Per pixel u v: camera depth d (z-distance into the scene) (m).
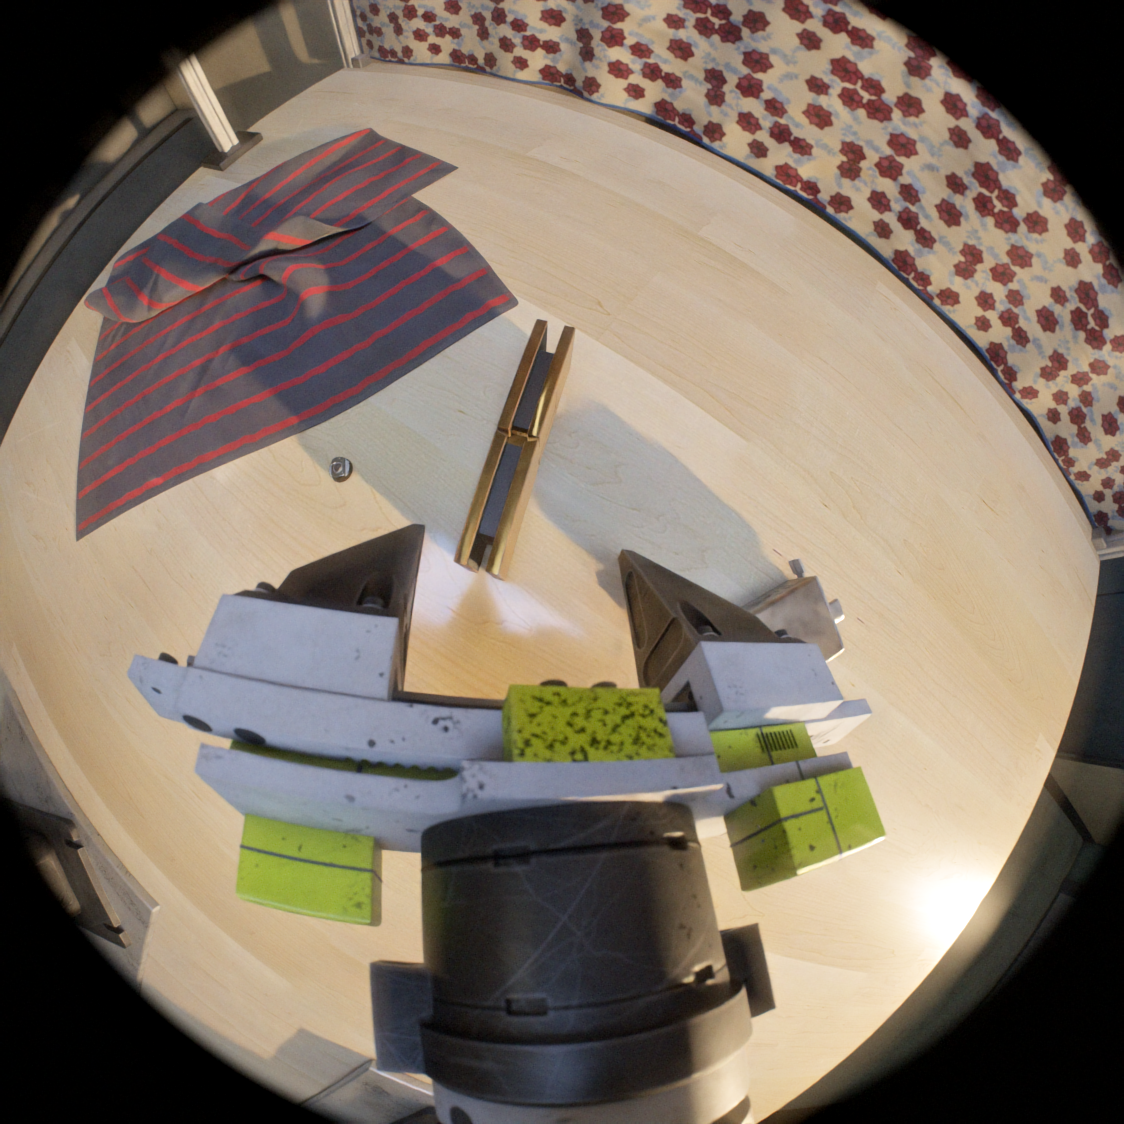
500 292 0.254
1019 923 0.825
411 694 0.097
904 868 0.217
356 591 0.102
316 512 0.229
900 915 0.211
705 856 0.215
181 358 0.236
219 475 0.228
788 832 0.071
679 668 0.119
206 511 0.224
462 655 0.224
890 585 0.245
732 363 0.258
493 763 0.065
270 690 0.070
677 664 0.120
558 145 0.283
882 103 0.161
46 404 0.222
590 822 0.063
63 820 0.156
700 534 0.241
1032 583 0.257
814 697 0.105
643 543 0.238
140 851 0.182
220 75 0.400
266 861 0.064
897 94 0.145
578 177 0.277
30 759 0.164
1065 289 0.163
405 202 0.263
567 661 0.227
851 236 0.340
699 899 0.060
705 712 0.103
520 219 0.266
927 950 0.204
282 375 0.238
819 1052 0.183
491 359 0.248
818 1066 0.179
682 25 0.185
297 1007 0.173
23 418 0.218
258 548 0.224
